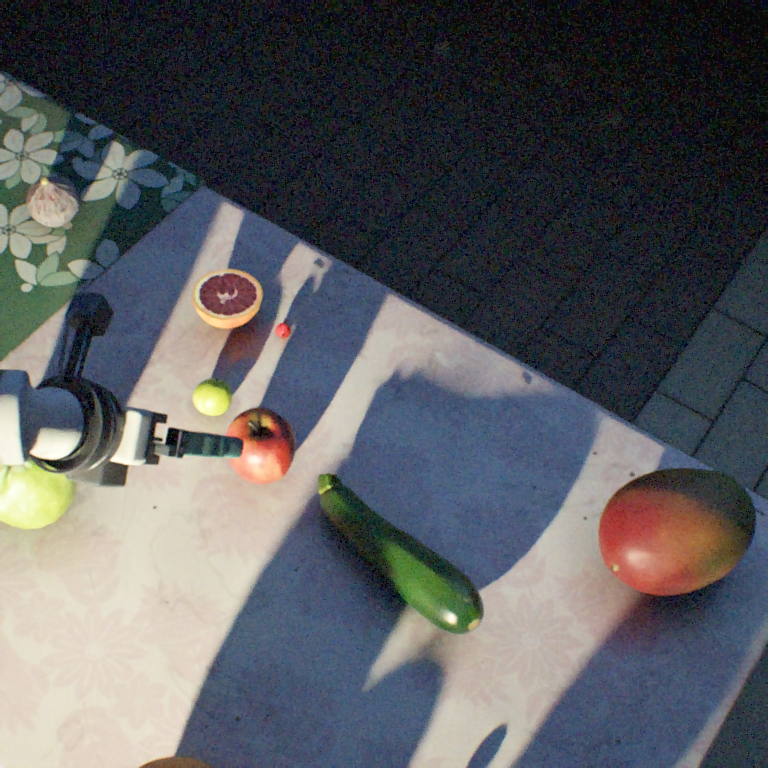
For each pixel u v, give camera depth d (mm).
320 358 1234
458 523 1130
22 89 1449
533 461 1174
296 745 999
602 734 1017
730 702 1039
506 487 1155
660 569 1029
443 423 1195
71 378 846
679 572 1029
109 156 1388
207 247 1315
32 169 1370
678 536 1024
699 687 1046
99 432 833
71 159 1382
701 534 1026
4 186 1352
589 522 1138
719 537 1030
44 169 1371
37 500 1038
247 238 1325
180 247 1313
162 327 1248
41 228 1317
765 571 1116
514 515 1138
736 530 1041
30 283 1271
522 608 1082
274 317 1263
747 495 1071
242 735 1001
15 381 762
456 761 997
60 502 1059
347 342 1248
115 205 1343
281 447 1104
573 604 1087
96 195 1350
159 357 1225
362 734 1007
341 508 1090
